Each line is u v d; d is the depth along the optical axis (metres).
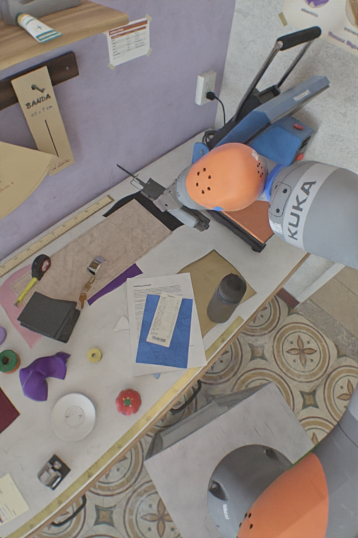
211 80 1.066
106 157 0.995
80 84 0.731
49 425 0.695
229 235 1.018
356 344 1.737
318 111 0.957
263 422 0.707
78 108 0.779
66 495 0.618
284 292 1.795
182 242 0.992
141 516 1.249
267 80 1.020
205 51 0.975
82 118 0.813
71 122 0.795
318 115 0.966
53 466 0.622
